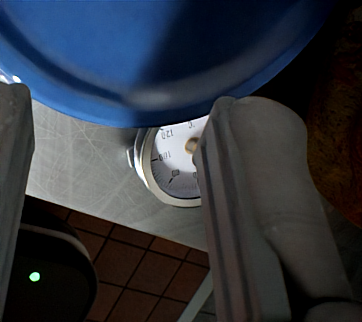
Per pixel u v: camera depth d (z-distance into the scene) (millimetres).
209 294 1610
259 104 64
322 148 233
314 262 51
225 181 60
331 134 224
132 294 1504
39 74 99
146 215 247
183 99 113
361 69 197
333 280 50
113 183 233
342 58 202
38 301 1054
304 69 237
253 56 115
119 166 230
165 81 112
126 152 227
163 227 254
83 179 227
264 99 66
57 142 214
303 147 61
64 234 1107
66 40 101
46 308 1070
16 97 65
